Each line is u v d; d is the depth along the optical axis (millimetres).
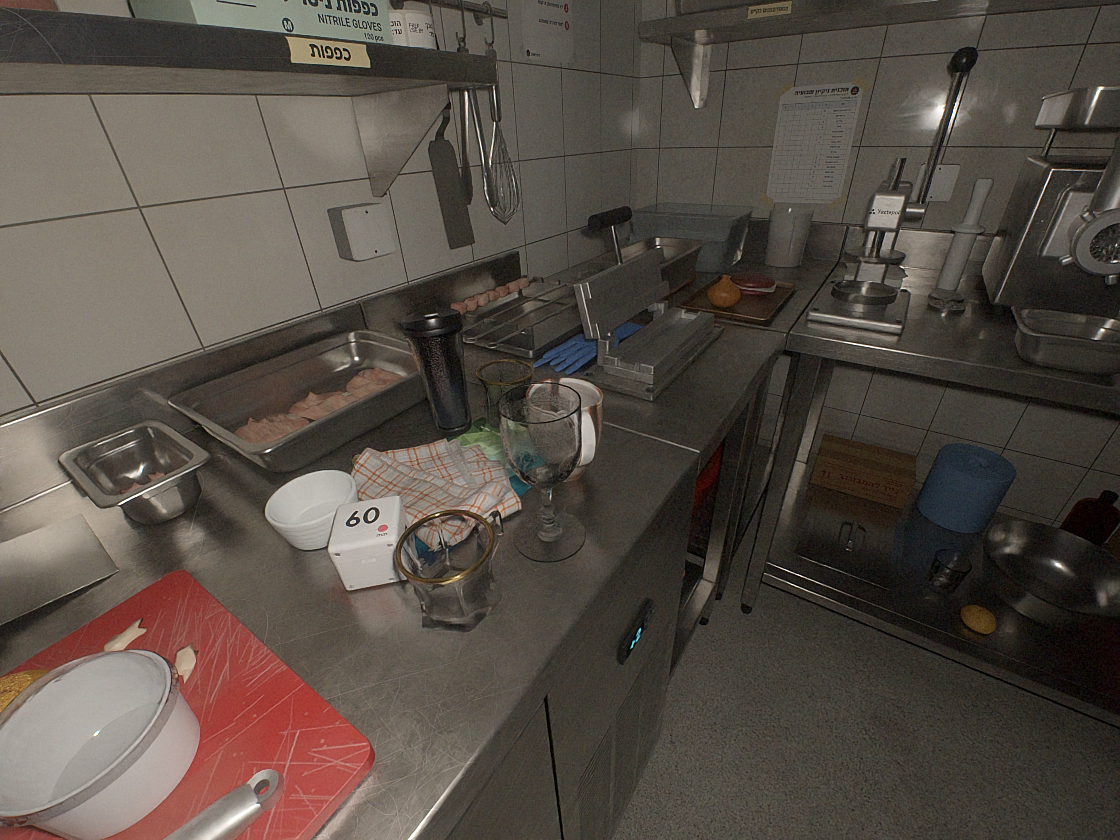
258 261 746
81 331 594
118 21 373
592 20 1243
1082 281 873
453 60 642
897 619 1163
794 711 1178
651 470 580
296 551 486
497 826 381
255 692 346
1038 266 899
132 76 444
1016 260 914
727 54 1350
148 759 272
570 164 1333
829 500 1529
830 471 1559
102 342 615
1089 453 1300
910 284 1187
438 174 931
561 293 1129
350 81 597
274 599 435
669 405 712
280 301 790
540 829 480
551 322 1035
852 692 1211
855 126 1260
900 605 1197
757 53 1310
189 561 478
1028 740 1091
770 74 1316
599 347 790
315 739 317
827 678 1245
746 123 1404
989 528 1228
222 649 376
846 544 1377
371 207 818
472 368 850
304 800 287
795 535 1417
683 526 638
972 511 1351
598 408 519
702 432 647
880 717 1155
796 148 1358
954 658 1098
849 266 1258
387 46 563
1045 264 892
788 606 1439
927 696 1192
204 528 520
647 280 900
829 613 1411
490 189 995
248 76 500
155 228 629
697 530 1452
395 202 917
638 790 1049
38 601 430
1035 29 1010
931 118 1174
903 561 1316
